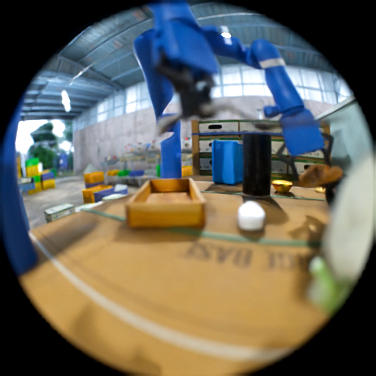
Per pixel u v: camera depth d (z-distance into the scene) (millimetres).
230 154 703
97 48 3457
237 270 195
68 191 4819
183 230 315
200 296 156
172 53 163
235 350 85
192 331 110
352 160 580
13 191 140
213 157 756
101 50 3729
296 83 4036
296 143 330
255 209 340
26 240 158
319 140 296
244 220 296
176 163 759
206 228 326
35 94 3936
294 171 363
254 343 88
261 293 148
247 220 289
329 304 64
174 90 204
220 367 70
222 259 222
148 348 90
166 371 68
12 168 137
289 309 115
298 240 244
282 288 148
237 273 189
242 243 261
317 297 71
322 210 366
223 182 755
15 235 135
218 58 4603
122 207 465
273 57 271
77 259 206
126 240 279
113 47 3745
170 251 248
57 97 5204
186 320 124
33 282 128
